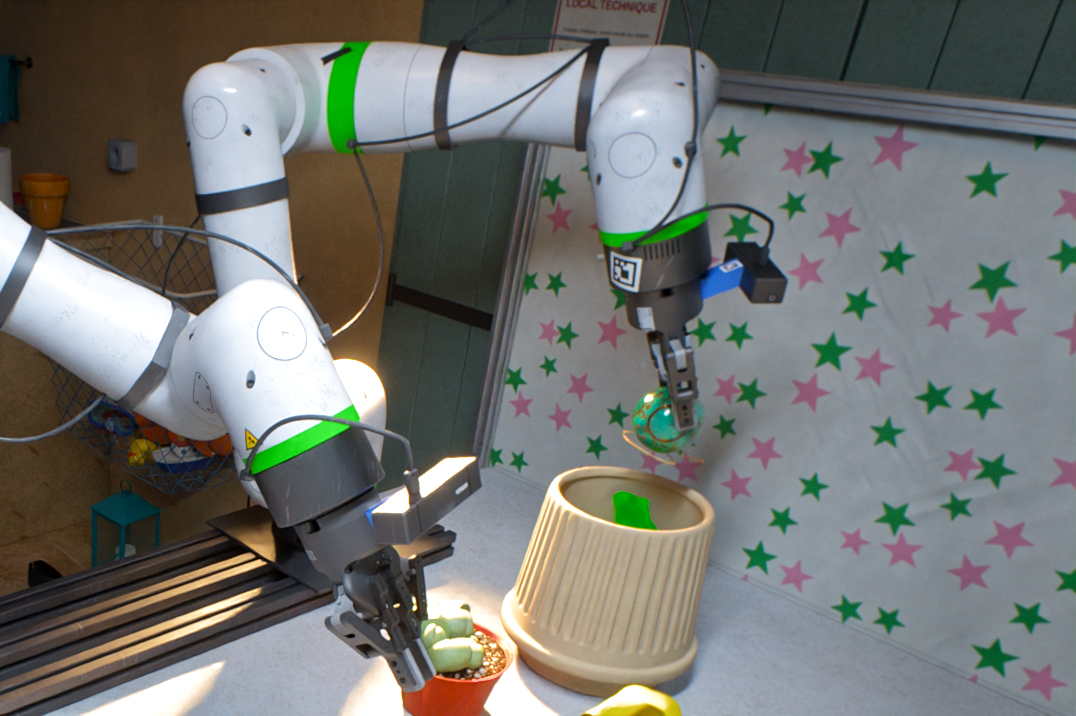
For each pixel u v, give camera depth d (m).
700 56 1.113
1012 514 1.303
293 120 1.240
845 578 1.484
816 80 1.336
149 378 0.951
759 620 1.505
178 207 2.776
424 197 2.095
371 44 1.258
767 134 1.408
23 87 3.223
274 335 0.842
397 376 2.283
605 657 1.283
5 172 2.824
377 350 2.348
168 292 2.297
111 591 1.490
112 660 1.303
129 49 2.759
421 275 2.155
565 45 1.775
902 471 1.389
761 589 1.581
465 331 2.105
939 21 1.363
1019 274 1.233
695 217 1.064
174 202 2.784
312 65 1.262
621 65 1.127
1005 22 1.311
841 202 1.360
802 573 1.531
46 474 3.292
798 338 1.447
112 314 0.939
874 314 1.365
